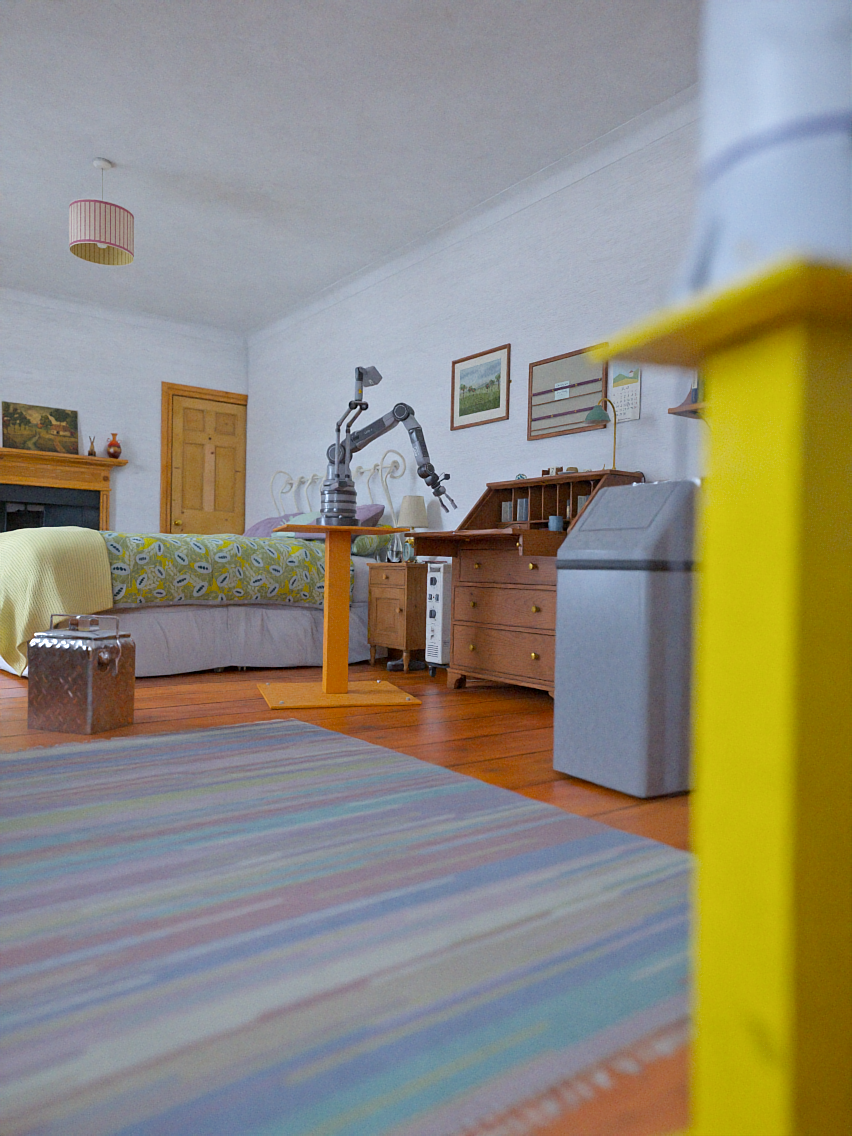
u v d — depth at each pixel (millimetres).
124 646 2921
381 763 2426
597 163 3925
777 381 599
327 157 4038
